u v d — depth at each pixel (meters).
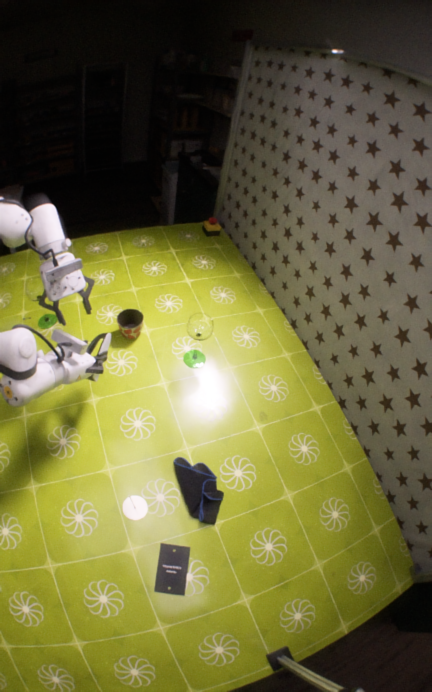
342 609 0.634
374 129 0.526
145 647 0.546
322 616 0.624
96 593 0.609
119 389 0.928
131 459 0.817
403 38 0.502
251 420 0.928
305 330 1.089
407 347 0.682
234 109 1.000
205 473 0.811
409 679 0.914
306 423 0.945
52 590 0.589
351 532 0.765
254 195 1.147
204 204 1.900
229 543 0.726
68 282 0.705
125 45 2.228
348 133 0.608
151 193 3.348
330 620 0.616
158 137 2.905
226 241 1.435
